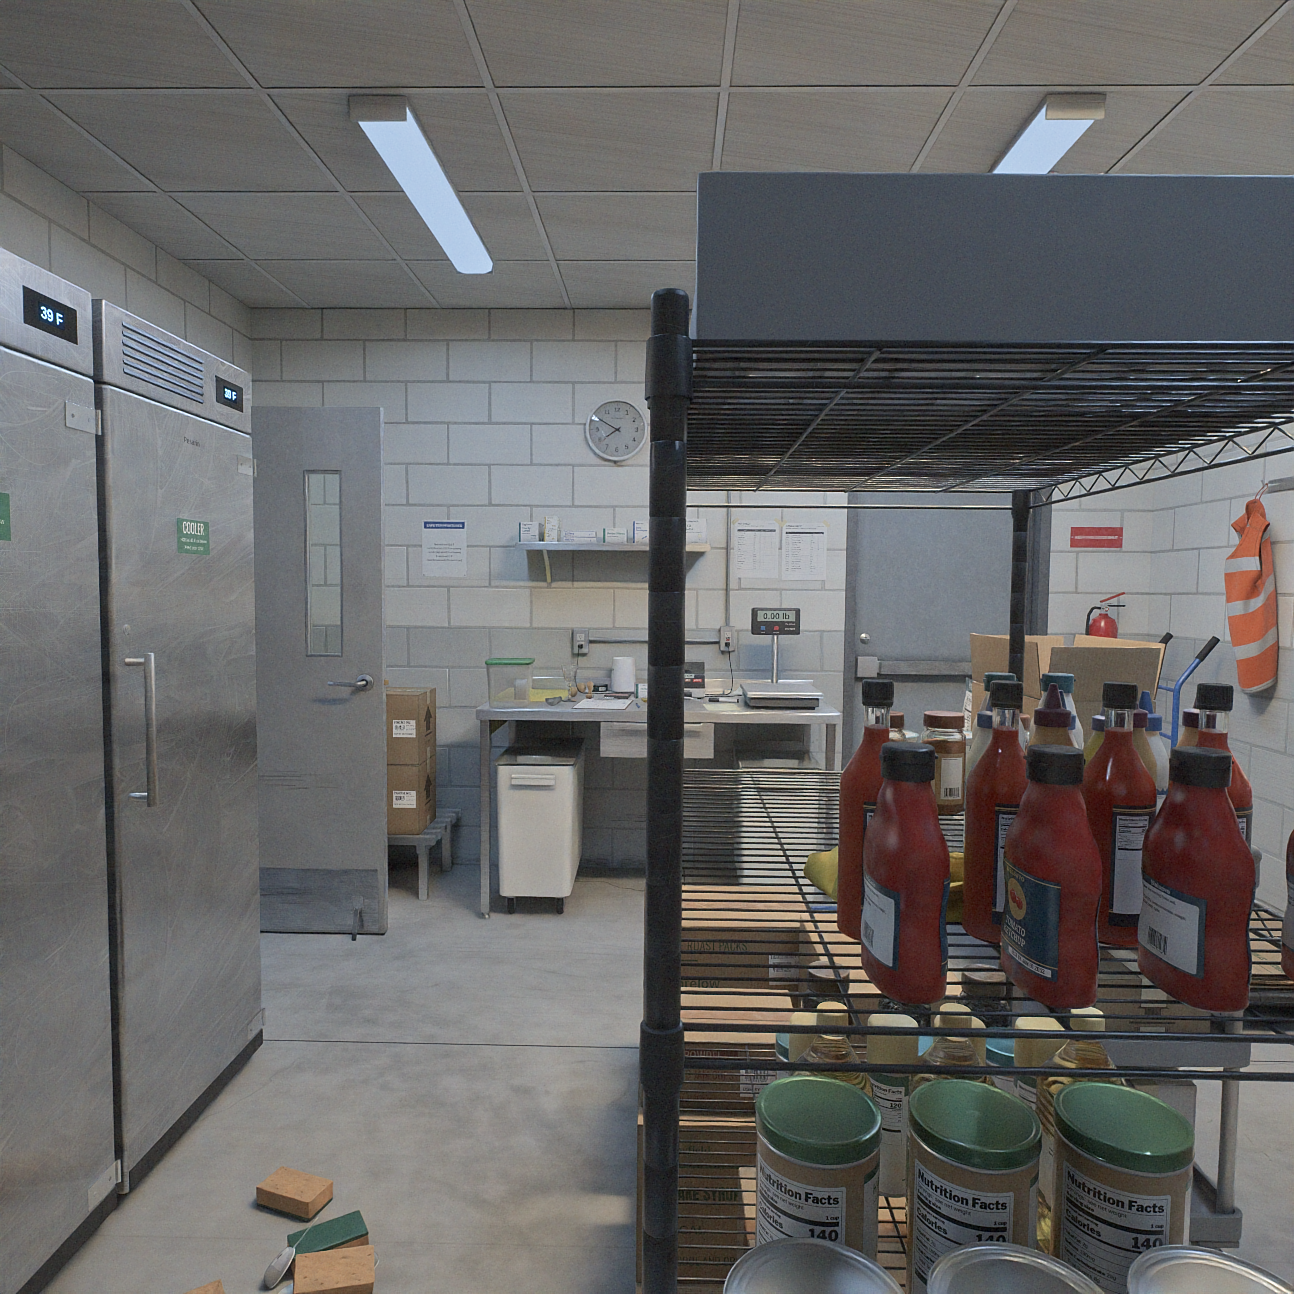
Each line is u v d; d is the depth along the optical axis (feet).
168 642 6.950
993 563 14.573
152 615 6.732
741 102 8.091
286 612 11.495
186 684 7.216
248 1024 8.331
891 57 7.387
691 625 14.385
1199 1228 5.635
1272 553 11.292
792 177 2.068
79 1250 6.144
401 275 12.687
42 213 9.541
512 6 6.783
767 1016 5.767
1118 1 6.659
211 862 7.642
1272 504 11.306
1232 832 2.113
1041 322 2.085
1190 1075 2.015
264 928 11.746
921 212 2.071
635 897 13.258
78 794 5.910
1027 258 2.076
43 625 5.562
